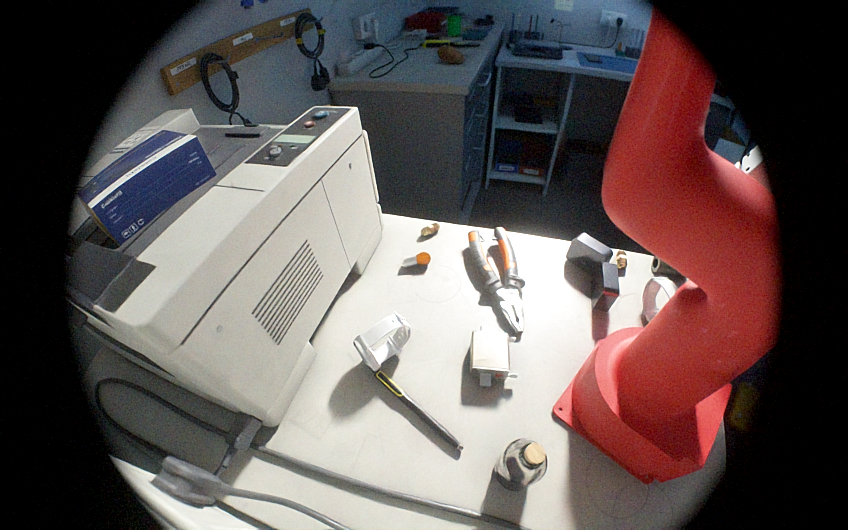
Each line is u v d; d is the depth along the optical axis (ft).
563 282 1.541
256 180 0.911
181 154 0.971
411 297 1.525
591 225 5.980
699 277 0.591
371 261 1.697
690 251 0.576
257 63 2.439
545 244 1.719
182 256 0.711
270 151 0.999
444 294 1.528
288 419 1.170
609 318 1.393
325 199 1.160
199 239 0.748
